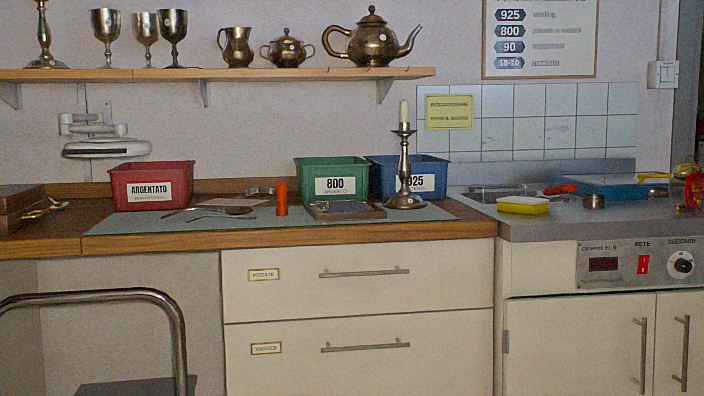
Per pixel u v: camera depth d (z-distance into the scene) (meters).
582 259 1.374
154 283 1.904
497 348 1.408
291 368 1.369
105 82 1.786
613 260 1.384
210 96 1.852
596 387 1.400
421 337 1.400
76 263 1.866
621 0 1.983
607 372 1.399
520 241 1.311
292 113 1.893
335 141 1.921
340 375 1.386
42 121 1.804
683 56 2.027
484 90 1.954
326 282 1.355
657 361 1.411
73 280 1.871
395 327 1.389
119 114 1.828
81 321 1.889
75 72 1.552
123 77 1.568
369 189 1.859
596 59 1.987
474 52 1.943
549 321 1.365
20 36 1.768
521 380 1.374
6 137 1.797
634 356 1.402
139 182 1.556
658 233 1.350
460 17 1.923
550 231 1.317
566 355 1.380
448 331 1.407
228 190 1.868
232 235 1.295
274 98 1.880
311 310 1.359
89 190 1.816
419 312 1.397
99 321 1.896
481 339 1.420
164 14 1.575
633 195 1.597
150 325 1.918
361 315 1.383
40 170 1.820
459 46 1.934
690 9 2.010
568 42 1.968
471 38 1.936
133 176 1.551
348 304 1.368
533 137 1.994
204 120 1.862
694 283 1.417
